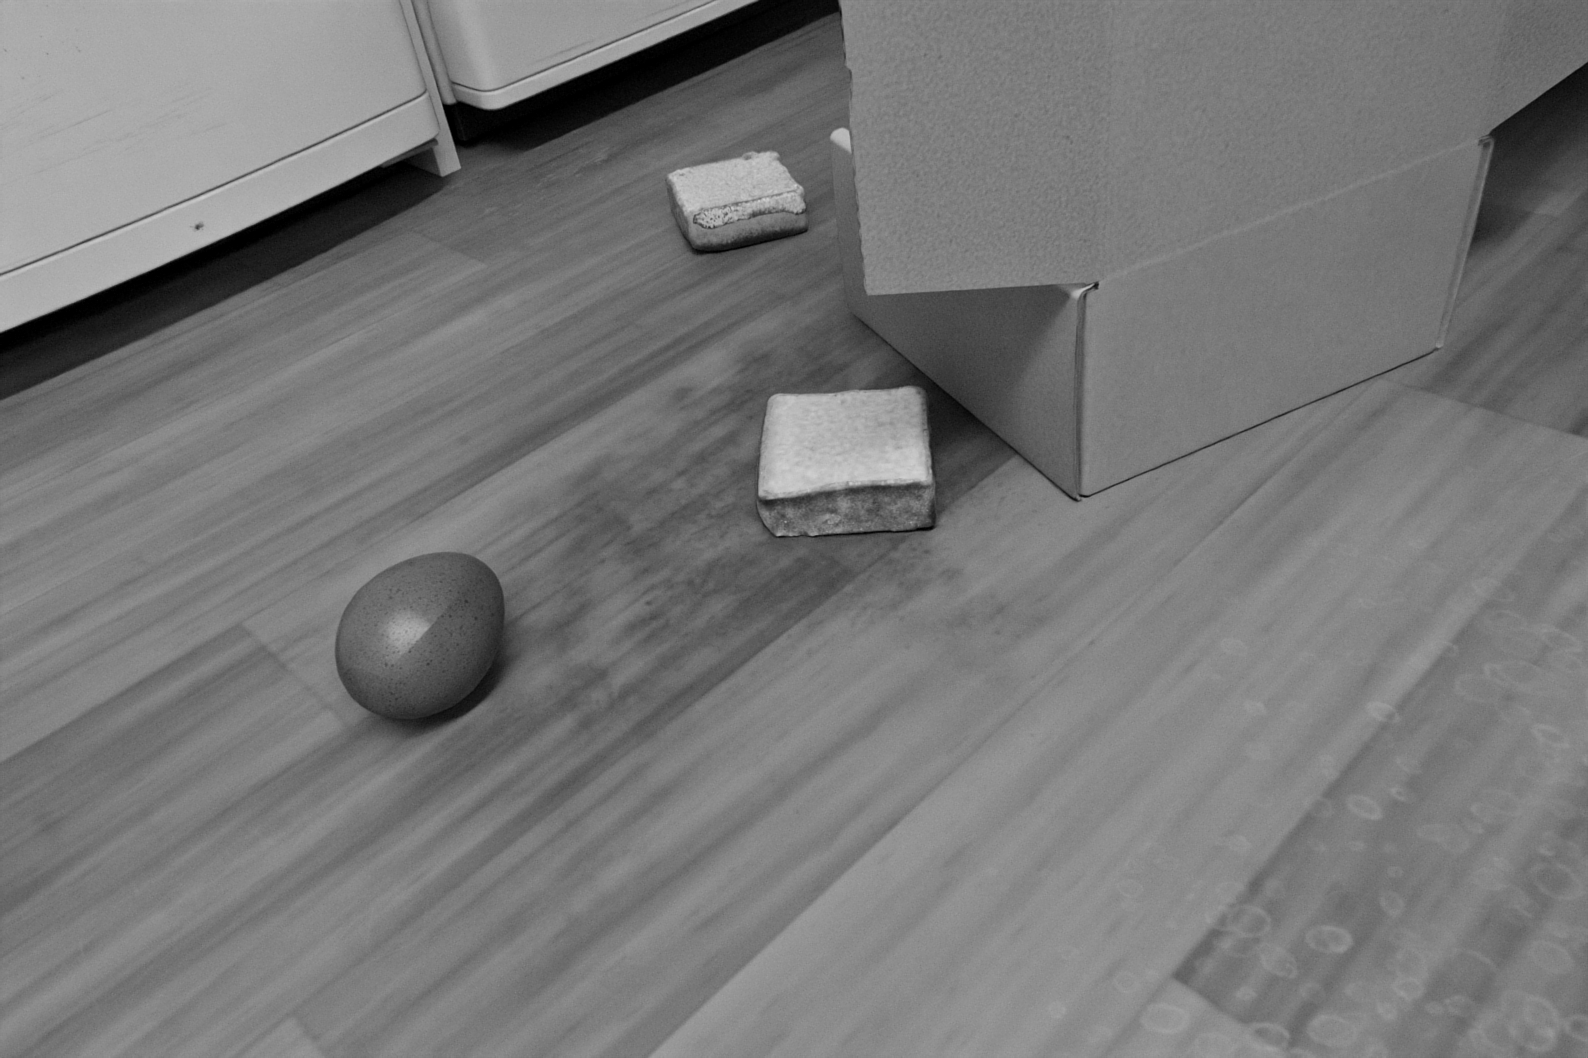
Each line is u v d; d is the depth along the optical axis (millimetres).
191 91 759
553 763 488
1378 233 559
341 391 733
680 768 478
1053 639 505
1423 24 506
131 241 763
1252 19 469
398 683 479
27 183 716
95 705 549
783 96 1006
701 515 598
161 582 612
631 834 457
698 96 1031
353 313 809
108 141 736
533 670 530
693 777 473
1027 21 431
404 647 478
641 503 611
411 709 488
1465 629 481
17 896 473
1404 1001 373
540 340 750
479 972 421
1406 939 388
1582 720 442
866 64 418
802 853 440
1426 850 410
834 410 597
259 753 514
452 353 752
